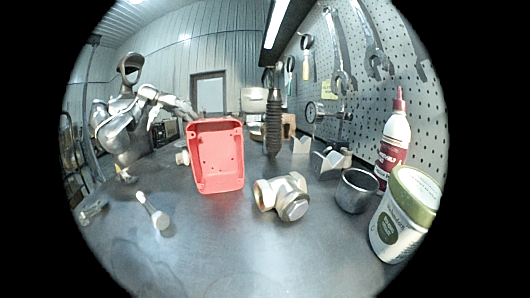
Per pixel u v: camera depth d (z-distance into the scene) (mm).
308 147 356
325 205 141
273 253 83
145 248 54
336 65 247
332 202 143
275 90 260
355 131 263
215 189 187
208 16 1877
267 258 78
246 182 215
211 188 189
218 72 2530
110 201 83
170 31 1884
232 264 71
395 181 51
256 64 2418
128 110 164
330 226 103
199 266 62
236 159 234
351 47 195
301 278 50
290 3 280
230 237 103
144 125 310
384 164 115
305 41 458
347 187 119
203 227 112
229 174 236
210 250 83
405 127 74
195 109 2806
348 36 184
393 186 52
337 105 338
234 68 2412
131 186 148
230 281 52
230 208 149
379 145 174
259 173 247
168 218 102
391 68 93
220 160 227
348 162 211
